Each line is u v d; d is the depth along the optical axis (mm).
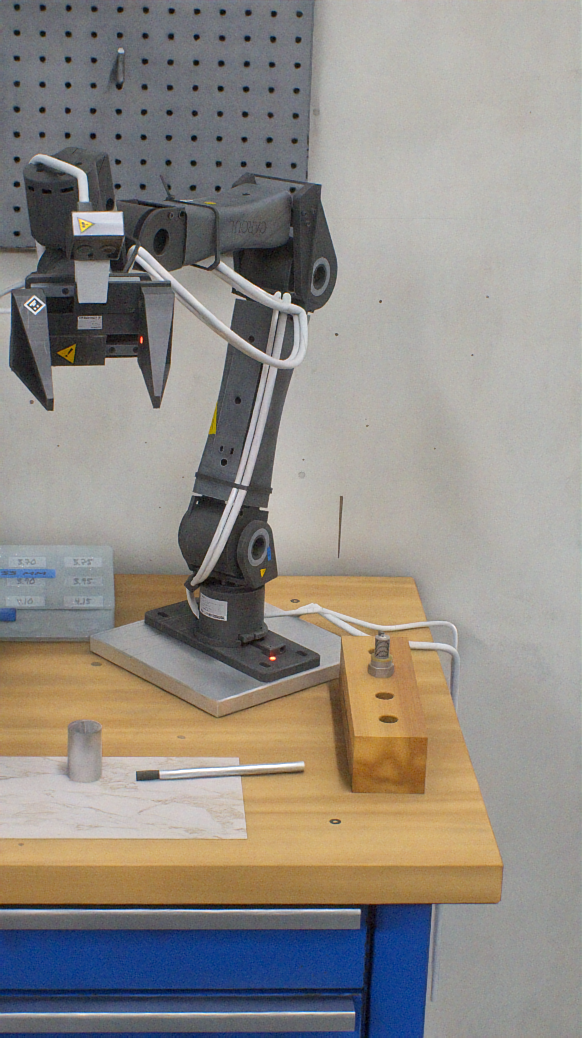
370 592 2532
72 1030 2011
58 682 2283
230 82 2376
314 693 2282
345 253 2465
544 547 2594
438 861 1973
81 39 2350
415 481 2558
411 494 2562
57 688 2270
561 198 2461
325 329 2492
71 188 1947
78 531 2551
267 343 2250
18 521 2542
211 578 2328
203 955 2028
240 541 2254
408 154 2434
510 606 2616
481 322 2501
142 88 2391
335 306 2484
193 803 2054
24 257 2443
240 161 2404
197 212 2084
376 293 2482
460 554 2590
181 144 2394
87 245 1864
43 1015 2007
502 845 2718
